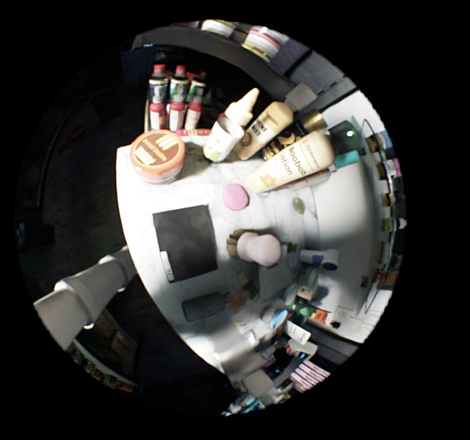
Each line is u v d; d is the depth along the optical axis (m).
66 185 0.507
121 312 0.654
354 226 0.130
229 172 0.207
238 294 0.189
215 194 0.191
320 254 0.213
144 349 0.596
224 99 0.331
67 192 0.521
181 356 0.748
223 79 0.248
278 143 0.182
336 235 0.198
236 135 0.143
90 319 0.057
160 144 0.117
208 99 0.201
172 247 0.149
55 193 0.405
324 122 0.070
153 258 0.145
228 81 0.239
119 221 0.811
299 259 0.288
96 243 0.684
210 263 0.167
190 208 0.164
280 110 0.083
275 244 0.117
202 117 0.272
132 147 0.103
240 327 0.182
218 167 0.199
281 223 0.253
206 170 0.189
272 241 0.117
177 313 0.144
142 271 0.136
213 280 0.174
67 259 0.462
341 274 0.164
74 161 0.541
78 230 0.593
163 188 0.160
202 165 0.188
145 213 0.147
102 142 0.717
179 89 0.124
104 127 0.700
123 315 0.654
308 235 0.303
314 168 0.090
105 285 0.144
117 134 0.797
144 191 0.149
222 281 0.180
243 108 0.079
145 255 0.141
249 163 0.232
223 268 0.183
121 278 0.224
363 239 0.097
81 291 0.071
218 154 0.160
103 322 0.365
